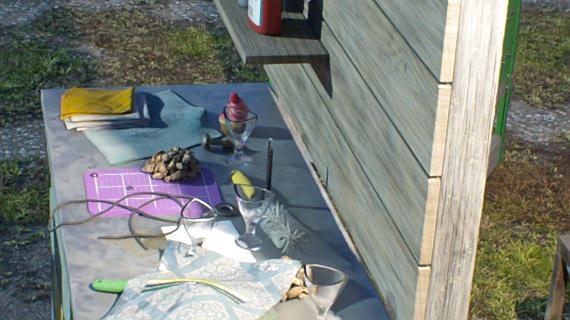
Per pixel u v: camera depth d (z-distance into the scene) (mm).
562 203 4577
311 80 2656
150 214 2515
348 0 2361
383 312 2266
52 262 3090
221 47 5646
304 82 2694
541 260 4215
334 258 2414
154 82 5280
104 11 5937
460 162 1987
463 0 1881
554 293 3347
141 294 2216
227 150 2767
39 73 5269
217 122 2889
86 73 5308
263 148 2791
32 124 4893
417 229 2042
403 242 2114
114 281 2269
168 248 2373
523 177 4727
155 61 5468
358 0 2301
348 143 2414
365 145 2295
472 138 1975
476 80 1937
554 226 4406
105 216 2499
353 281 2349
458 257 2055
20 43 5540
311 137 2656
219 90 3039
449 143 1970
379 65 2198
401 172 2108
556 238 4337
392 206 2160
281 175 2688
